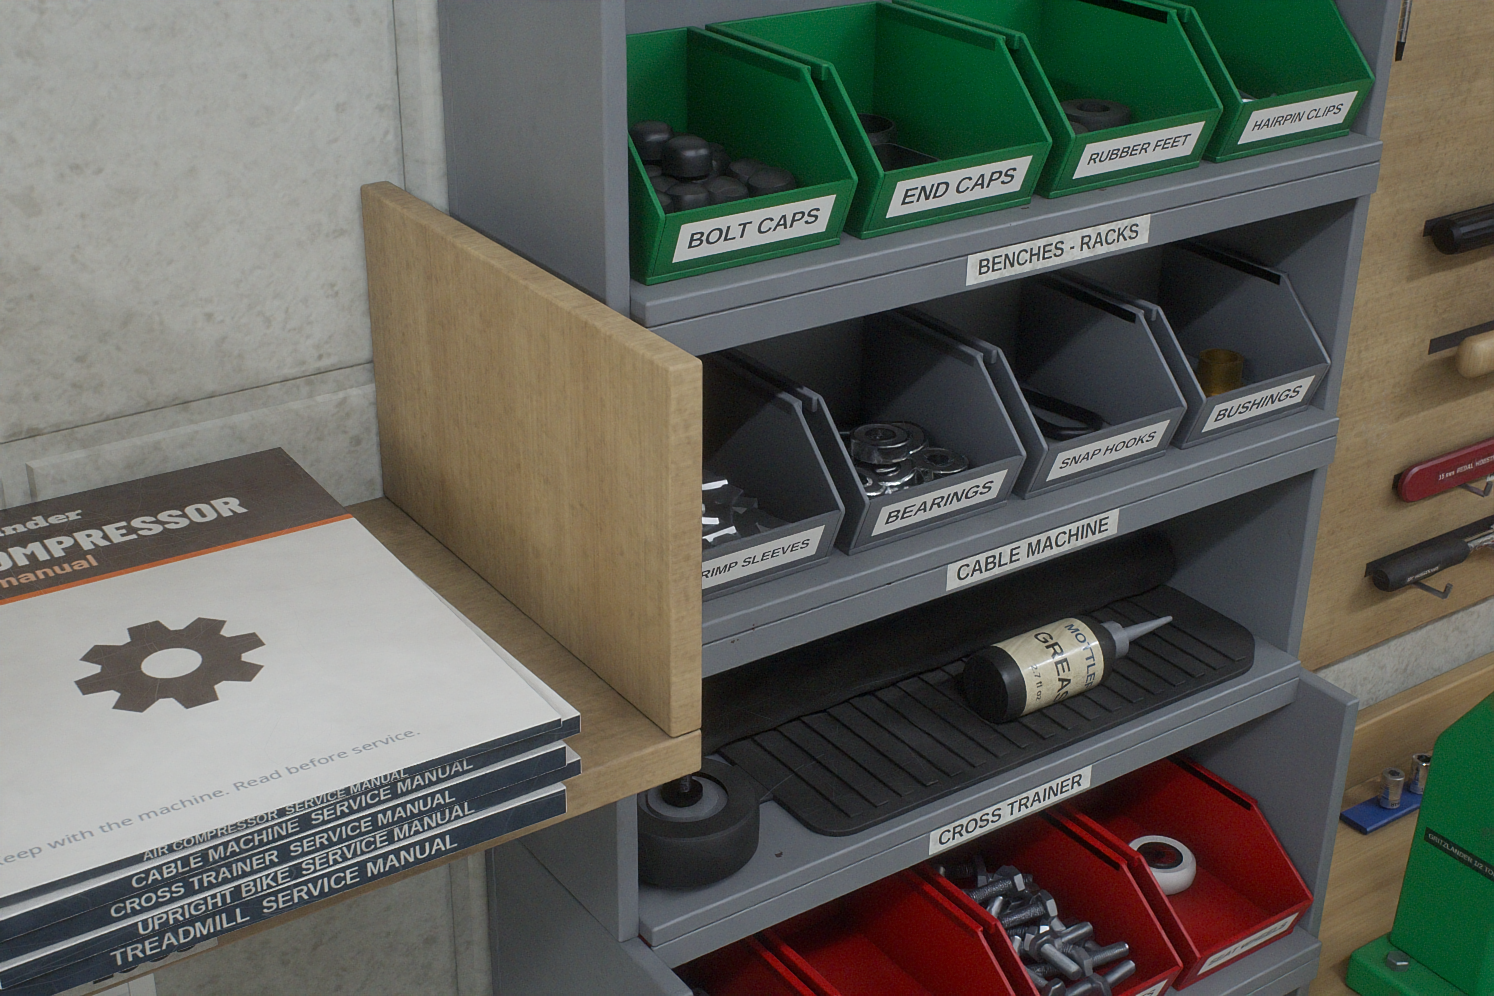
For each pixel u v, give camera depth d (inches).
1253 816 50.23
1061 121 37.43
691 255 33.59
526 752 28.42
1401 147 52.22
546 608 33.58
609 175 31.96
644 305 32.85
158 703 28.43
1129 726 45.36
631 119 37.89
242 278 35.41
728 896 39.47
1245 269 45.99
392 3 35.18
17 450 34.34
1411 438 57.62
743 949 45.17
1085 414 44.18
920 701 45.76
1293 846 50.00
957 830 42.80
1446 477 58.64
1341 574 58.16
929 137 39.86
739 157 37.42
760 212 33.79
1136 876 48.34
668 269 33.55
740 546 36.35
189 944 26.19
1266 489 47.80
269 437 36.89
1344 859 58.68
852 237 36.00
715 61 37.30
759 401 38.93
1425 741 63.58
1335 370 45.31
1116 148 38.30
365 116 35.61
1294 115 41.02
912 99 40.01
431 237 33.80
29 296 33.31
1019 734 44.51
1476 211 54.17
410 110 36.23
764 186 35.07
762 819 41.86
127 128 33.20
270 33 34.02
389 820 27.31
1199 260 47.12
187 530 33.36
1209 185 39.72
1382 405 56.14
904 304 36.13
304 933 41.75
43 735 27.63
